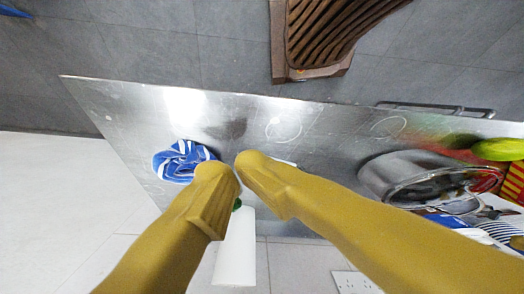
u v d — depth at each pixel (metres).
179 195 0.054
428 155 0.233
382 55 0.794
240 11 0.687
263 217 0.536
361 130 0.247
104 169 0.799
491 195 0.383
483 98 0.945
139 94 0.213
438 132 0.246
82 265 0.386
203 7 0.681
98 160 0.879
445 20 0.689
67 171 0.752
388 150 0.278
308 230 0.530
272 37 0.665
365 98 0.967
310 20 0.436
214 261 0.425
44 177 0.693
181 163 0.280
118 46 0.799
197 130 0.257
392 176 0.239
